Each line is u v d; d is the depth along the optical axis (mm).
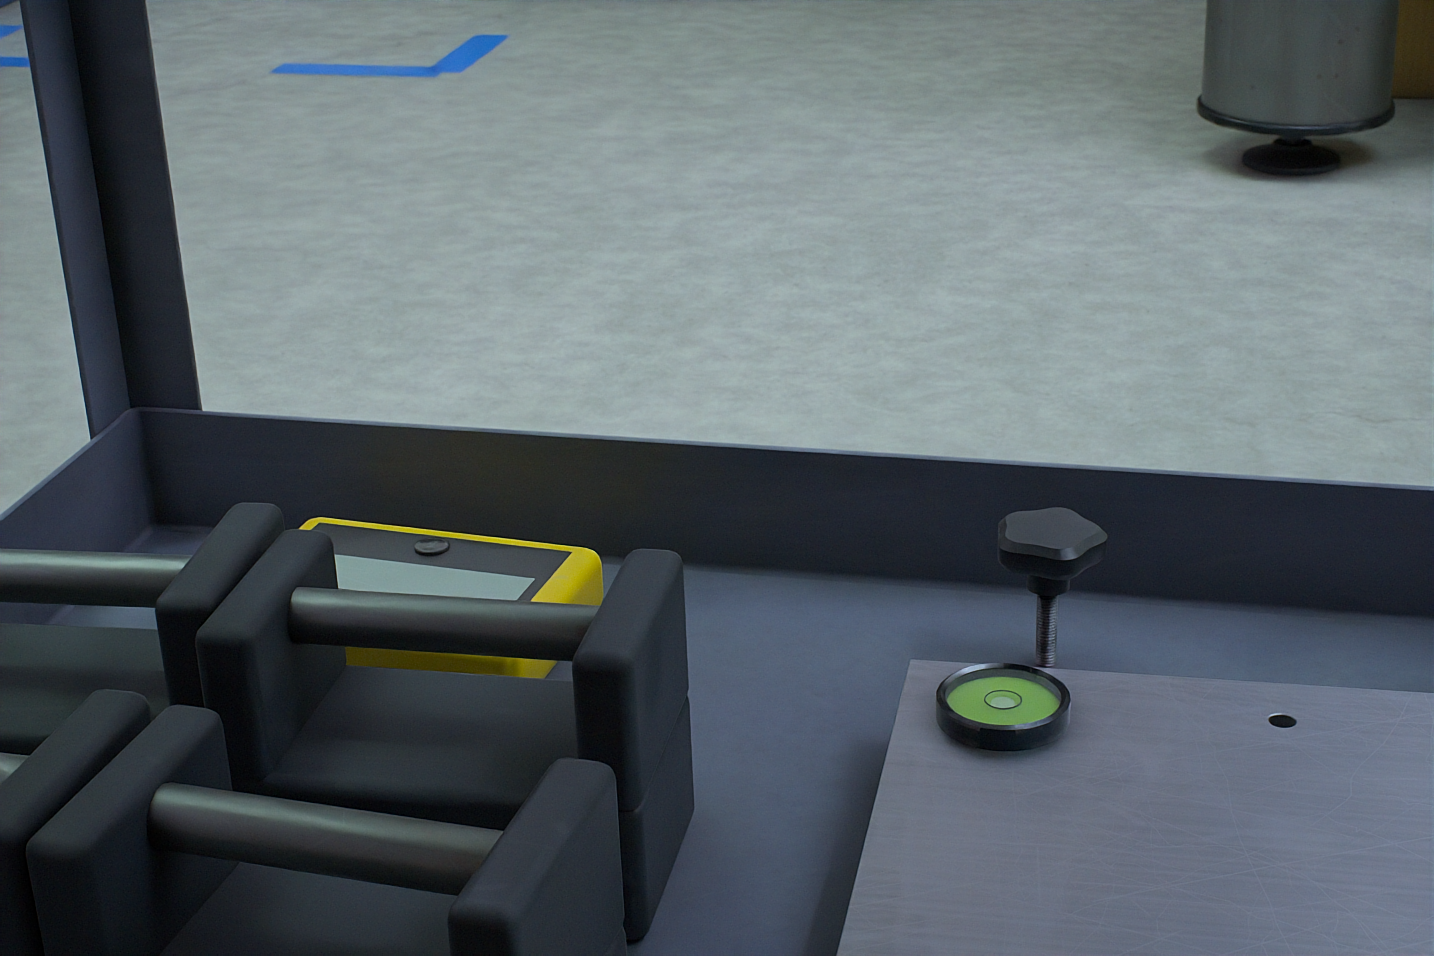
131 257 928
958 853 672
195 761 617
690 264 1701
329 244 1776
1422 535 845
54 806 594
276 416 941
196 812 592
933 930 637
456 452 927
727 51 2315
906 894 653
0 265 1757
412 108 2150
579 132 2051
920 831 683
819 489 895
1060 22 2381
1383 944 624
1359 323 1538
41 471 1385
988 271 1663
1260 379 1453
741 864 726
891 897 652
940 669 774
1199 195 1814
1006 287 1630
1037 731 722
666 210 1827
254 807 590
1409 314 1551
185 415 950
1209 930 632
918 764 718
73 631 783
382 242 1776
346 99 2190
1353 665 830
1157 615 871
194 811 592
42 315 1647
